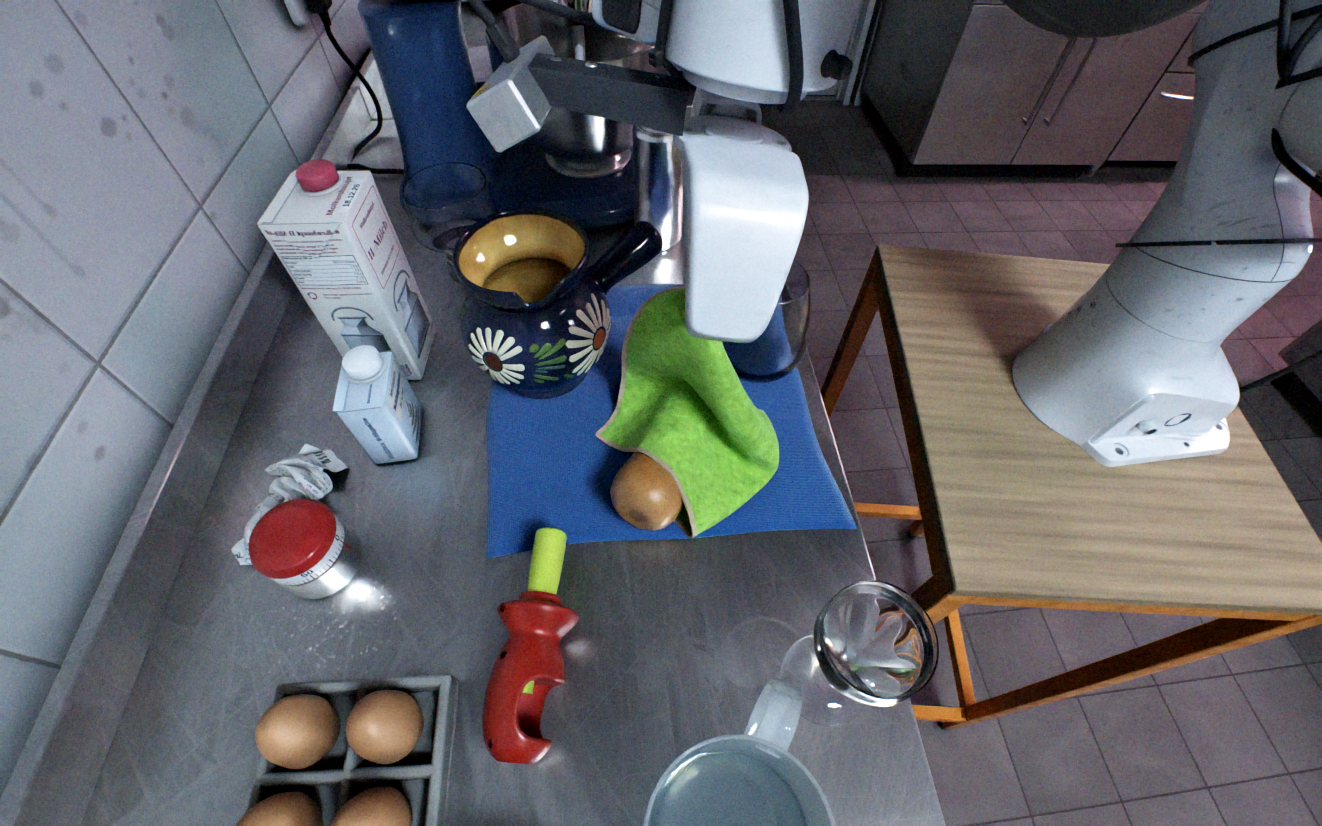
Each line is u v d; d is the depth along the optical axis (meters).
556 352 0.467
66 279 0.385
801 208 0.235
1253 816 1.057
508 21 0.641
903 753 0.375
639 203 0.625
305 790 0.351
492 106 0.247
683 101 0.275
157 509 0.421
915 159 2.205
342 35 0.826
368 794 0.317
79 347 0.393
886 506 1.310
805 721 0.387
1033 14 0.170
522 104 0.246
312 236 0.411
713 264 0.243
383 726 0.331
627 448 0.483
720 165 0.244
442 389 0.549
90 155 0.407
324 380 0.554
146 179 0.459
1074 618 1.290
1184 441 0.551
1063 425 0.558
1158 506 0.517
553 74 0.265
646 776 0.366
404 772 0.344
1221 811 1.063
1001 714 0.964
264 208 0.625
